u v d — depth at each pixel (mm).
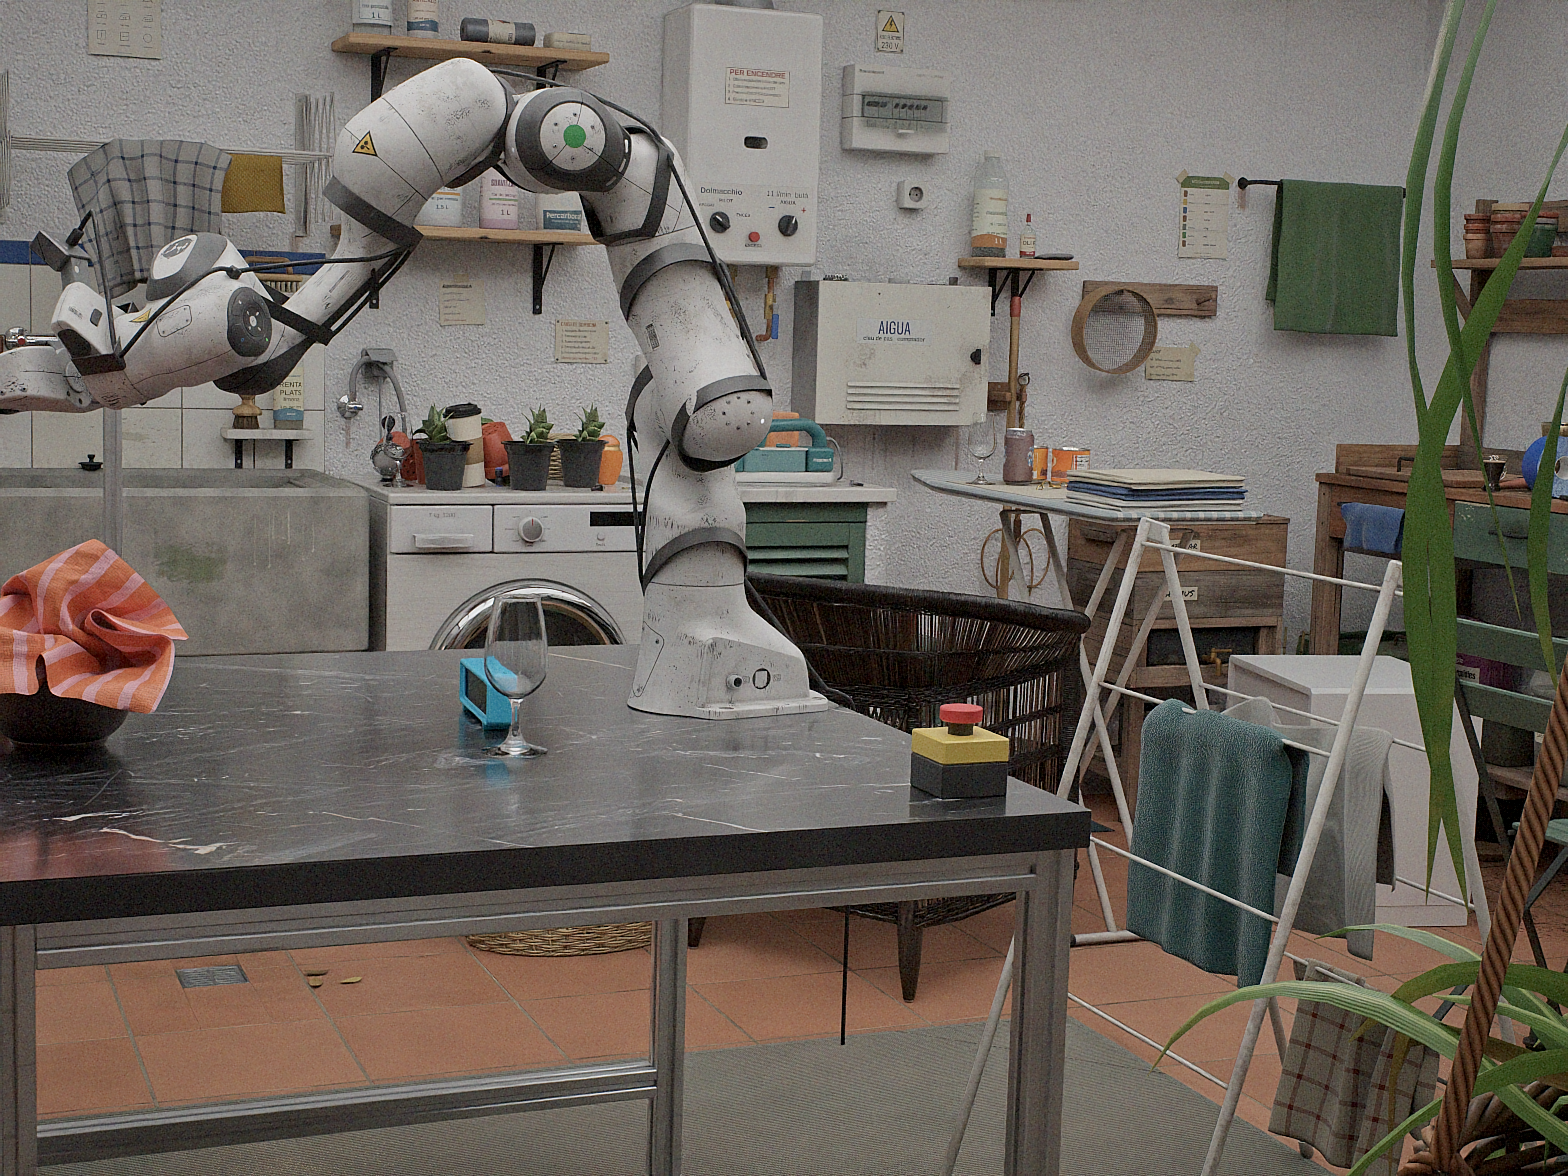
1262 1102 3553
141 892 1679
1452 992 3607
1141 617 5450
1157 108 5708
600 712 2418
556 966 4174
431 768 2093
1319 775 2836
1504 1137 652
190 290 2187
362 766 2092
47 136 4320
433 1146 3243
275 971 4087
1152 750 2905
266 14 4827
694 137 5026
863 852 1914
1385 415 6101
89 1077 3498
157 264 2217
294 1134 2783
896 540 5569
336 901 1739
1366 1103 2988
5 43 4632
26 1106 1675
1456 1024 3991
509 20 5033
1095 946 4425
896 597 3896
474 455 4682
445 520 4523
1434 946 677
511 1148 3245
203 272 2174
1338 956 4408
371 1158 3190
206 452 4879
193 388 4852
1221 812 2757
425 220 4872
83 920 1675
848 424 5480
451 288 5054
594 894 1833
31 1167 1682
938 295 5359
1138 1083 3612
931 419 5391
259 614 4389
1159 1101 3530
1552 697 4909
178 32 4761
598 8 5111
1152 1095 3557
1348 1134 3002
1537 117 5606
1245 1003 4078
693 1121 3377
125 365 2173
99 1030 3726
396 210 2281
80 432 4773
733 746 2248
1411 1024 643
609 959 4230
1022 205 5592
